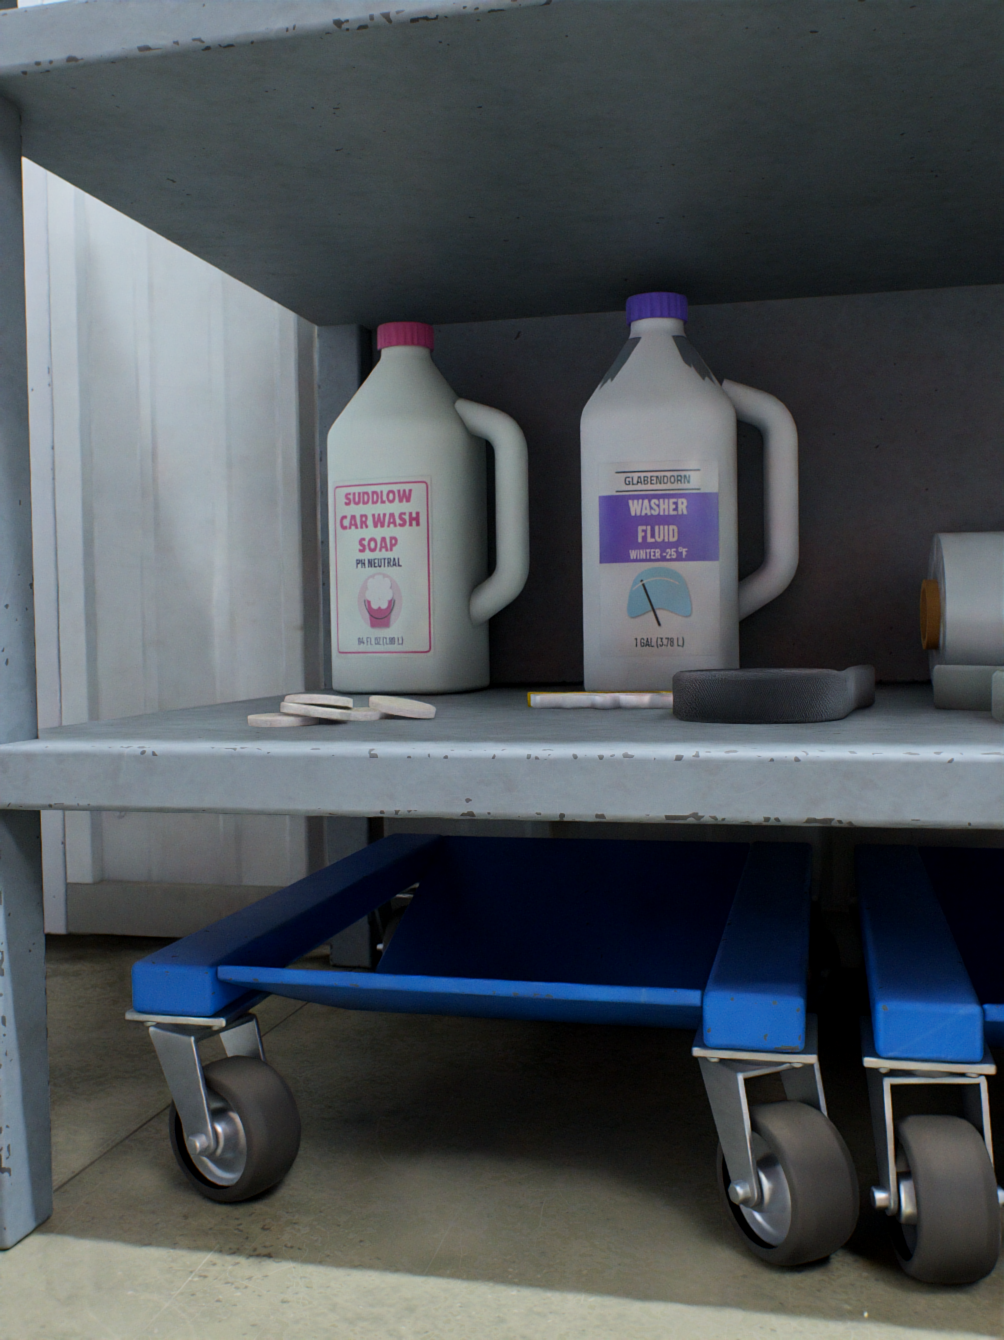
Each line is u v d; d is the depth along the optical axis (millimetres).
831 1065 849
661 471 895
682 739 575
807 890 800
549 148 691
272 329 1197
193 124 649
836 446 1021
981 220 828
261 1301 563
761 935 684
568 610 1077
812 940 930
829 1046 886
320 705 720
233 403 1209
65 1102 804
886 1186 574
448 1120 766
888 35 562
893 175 741
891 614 1016
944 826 503
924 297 1001
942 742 541
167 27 565
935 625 857
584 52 574
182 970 643
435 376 997
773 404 925
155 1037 666
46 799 594
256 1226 634
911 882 813
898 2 531
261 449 1204
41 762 594
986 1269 547
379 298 1002
